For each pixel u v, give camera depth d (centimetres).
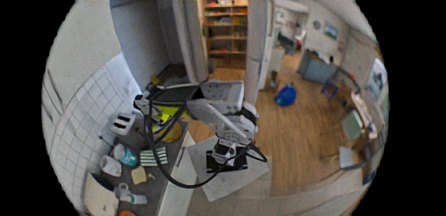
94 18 12.1
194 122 181.4
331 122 142.4
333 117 149.0
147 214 28.5
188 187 19.1
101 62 26.8
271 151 134.2
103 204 16.4
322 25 134.9
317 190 71.3
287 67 300.7
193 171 98.5
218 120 18.8
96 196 16.1
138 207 30.3
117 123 51.7
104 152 48.3
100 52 24.5
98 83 44.3
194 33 160.8
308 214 40.8
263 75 194.3
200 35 163.4
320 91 211.6
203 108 17.1
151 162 50.5
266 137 150.7
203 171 48.5
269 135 152.2
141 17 174.3
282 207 74.7
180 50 318.3
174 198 58.1
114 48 31.7
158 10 214.8
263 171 45.2
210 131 167.5
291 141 138.6
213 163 50.4
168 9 212.3
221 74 279.8
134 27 169.0
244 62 311.5
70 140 18.0
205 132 166.8
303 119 162.1
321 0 64.3
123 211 23.4
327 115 156.5
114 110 62.1
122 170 45.3
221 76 272.9
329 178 73.9
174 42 298.3
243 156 51.6
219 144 28.6
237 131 19.7
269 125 164.4
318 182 79.6
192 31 158.3
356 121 52.8
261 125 166.3
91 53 19.7
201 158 53.6
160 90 27.8
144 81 257.0
